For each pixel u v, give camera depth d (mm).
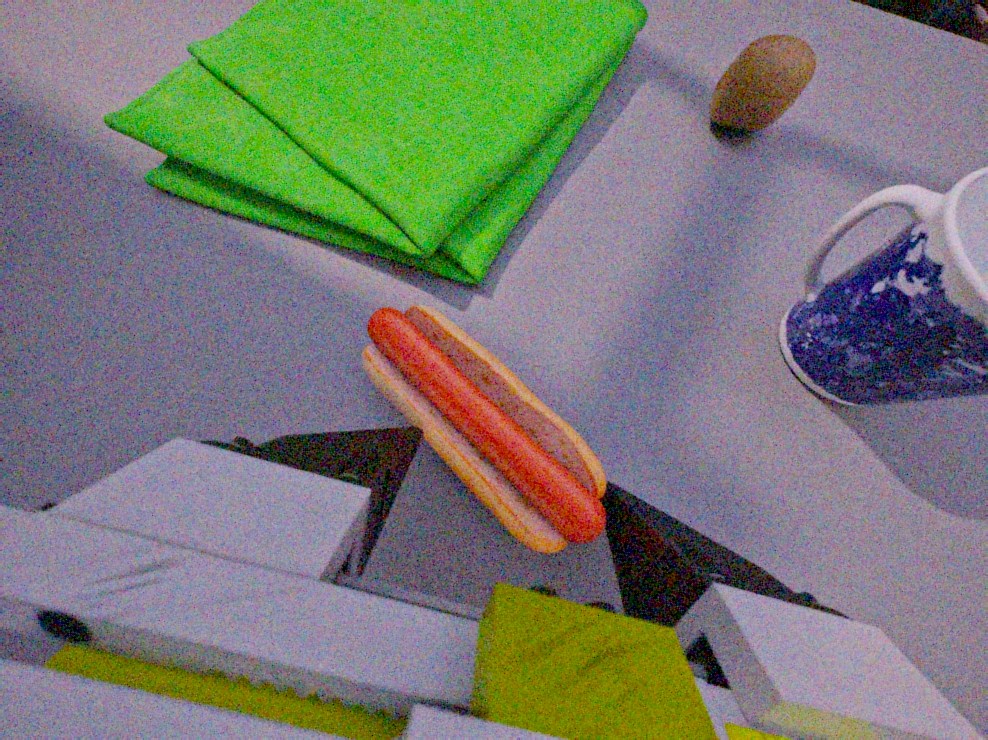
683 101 235
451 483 150
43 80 231
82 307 175
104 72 235
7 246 187
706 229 199
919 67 252
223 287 180
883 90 243
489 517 145
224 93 196
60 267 183
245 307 177
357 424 158
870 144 224
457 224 166
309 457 77
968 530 147
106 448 152
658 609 86
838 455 157
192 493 56
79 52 242
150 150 212
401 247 162
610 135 223
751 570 88
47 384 161
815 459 156
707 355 172
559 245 193
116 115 186
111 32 250
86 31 250
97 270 183
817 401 165
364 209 167
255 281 182
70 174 204
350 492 65
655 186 209
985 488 153
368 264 187
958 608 137
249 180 172
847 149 222
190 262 185
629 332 176
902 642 133
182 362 166
